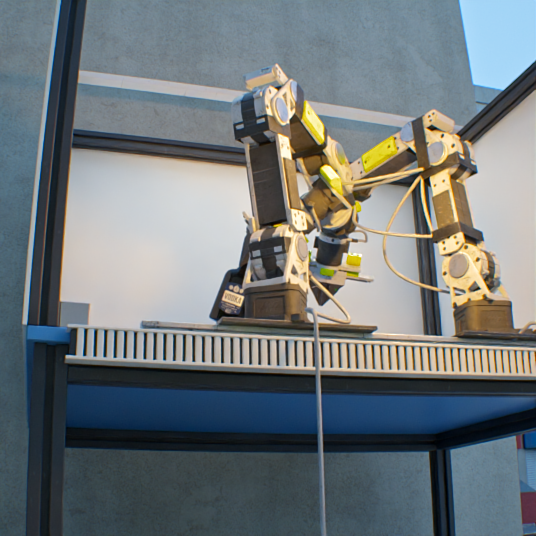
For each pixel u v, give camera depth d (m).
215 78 2.462
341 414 1.628
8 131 2.203
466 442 1.916
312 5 2.676
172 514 1.994
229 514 2.037
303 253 1.195
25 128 2.221
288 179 1.206
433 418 1.747
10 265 2.082
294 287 1.135
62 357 0.956
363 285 2.213
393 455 2.224
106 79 1.828
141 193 2.096
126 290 1.997
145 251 2.047
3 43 2.288
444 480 2.048
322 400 1.434
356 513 2.137
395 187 2.356
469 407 1.596
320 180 1.399
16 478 1.909
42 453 0.920
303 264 1.195
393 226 2.309
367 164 1.511
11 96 2.240
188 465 2.049
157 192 2.111
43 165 1.017
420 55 2.744
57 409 0.933
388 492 2.183
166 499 2.003
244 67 2.507
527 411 1.681
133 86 1.864
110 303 1.973
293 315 1.051
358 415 1.651
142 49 2.420
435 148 1.381
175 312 2.019
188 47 2.471
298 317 1.048
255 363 0.989
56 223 0.998
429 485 2.226
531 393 1.156
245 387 1.022
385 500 2.173
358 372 1.033
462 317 1.266
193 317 2.030
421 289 2.257
